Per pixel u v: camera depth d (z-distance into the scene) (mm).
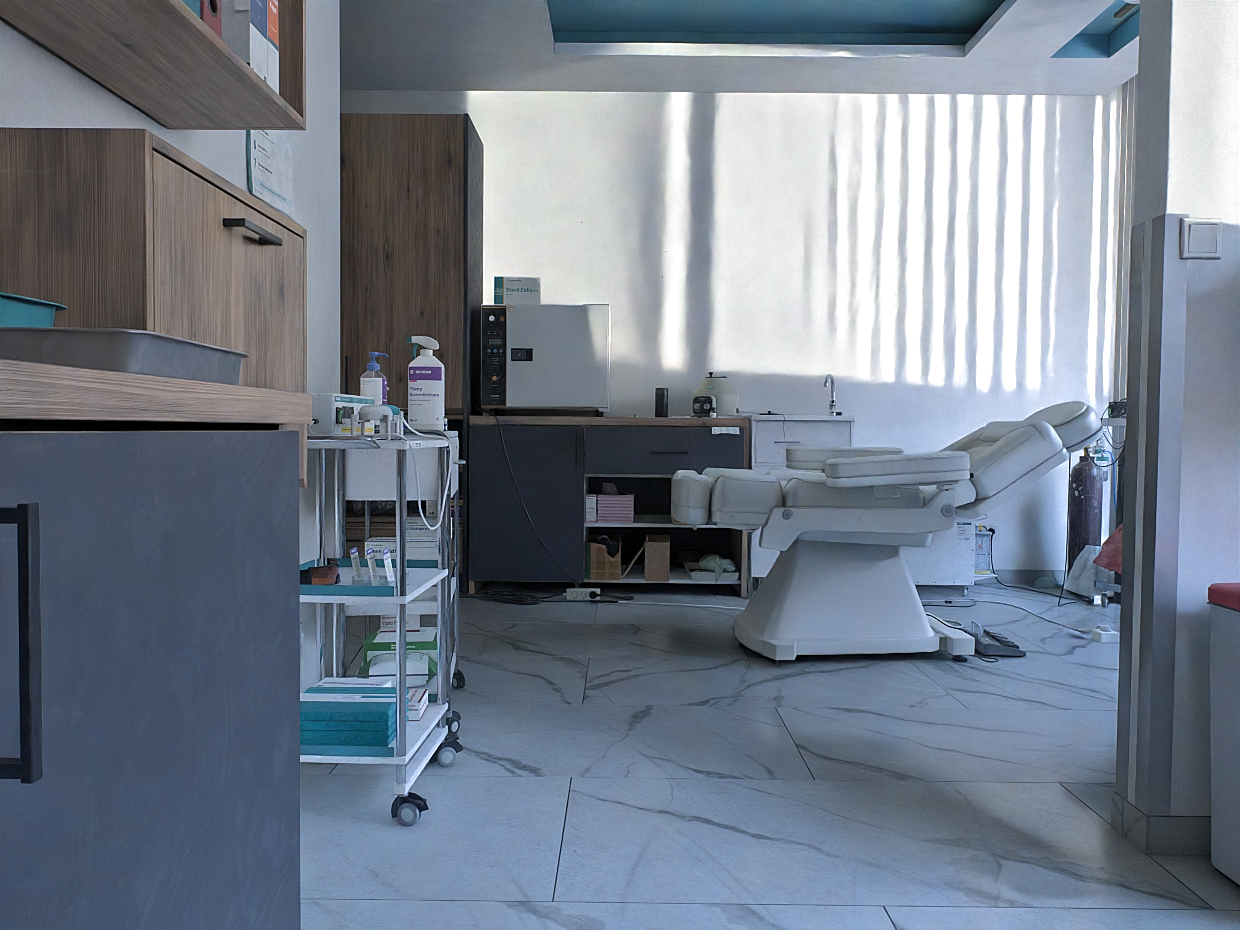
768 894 1709
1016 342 5213
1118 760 1997
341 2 4117
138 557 768
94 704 706
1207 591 1870
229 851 952
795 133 5179
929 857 1864
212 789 911
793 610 3437
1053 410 3646
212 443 904
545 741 2533
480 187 5088
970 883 1758
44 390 622
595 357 4761
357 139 4683
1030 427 3425
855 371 5224
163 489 808
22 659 573
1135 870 1817
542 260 5212
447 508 2542
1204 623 1872
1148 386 1896
